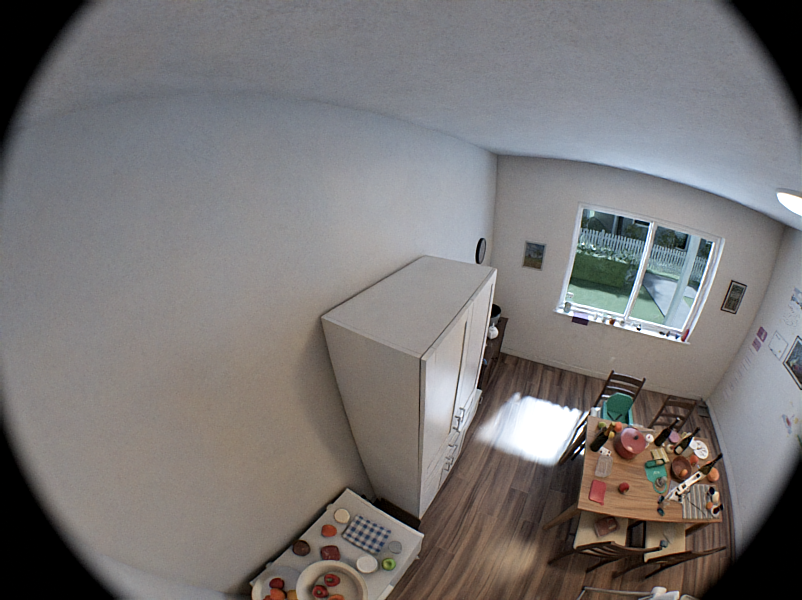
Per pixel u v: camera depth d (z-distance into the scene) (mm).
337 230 879
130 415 329
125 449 295
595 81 360
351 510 1056
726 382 1452
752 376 989
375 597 590
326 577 627
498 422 2442
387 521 1004
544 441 2119
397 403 823
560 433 2166
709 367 1713
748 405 907
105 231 270
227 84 365
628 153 1050
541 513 1423
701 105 221
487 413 2575
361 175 913
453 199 1721
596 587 629
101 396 265
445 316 864
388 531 937
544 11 186
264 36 238
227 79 342
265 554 698
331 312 902
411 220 1299
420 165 1256
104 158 226
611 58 245
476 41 314
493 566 1078
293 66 374
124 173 277
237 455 624
